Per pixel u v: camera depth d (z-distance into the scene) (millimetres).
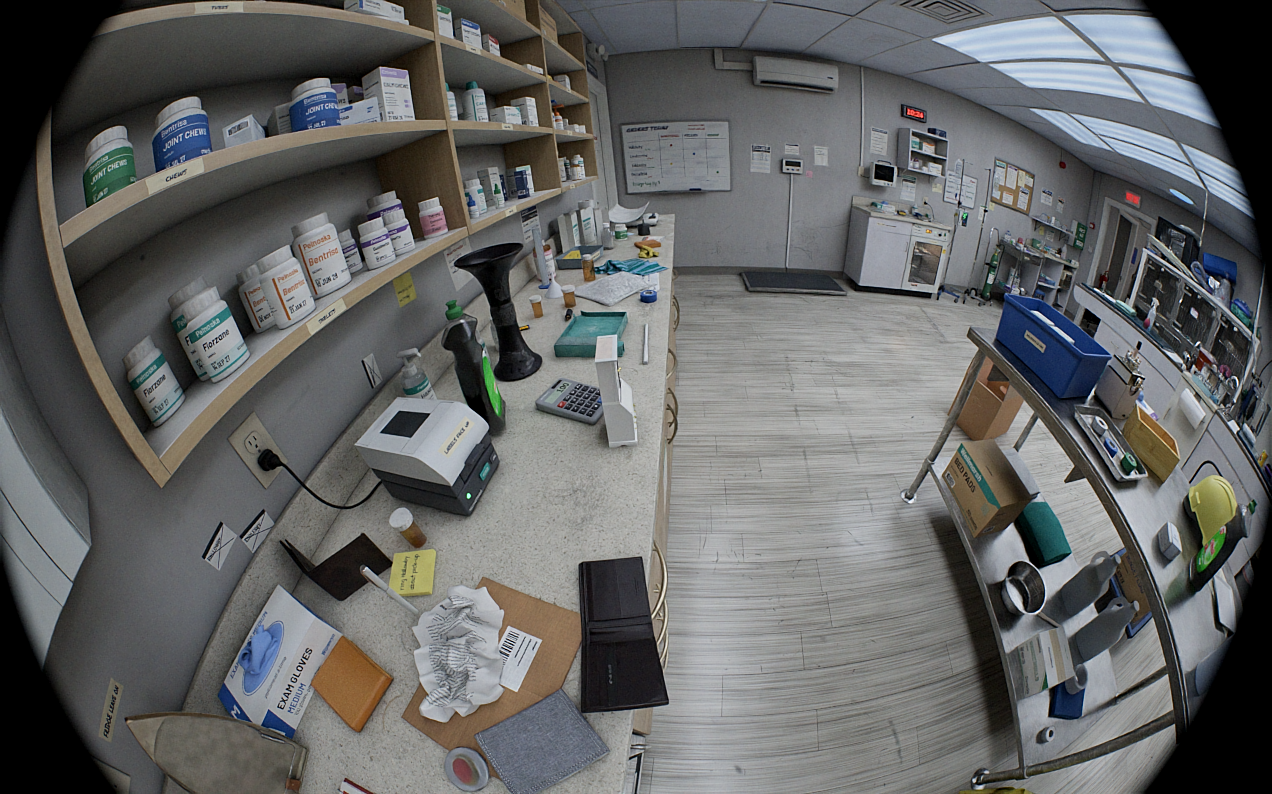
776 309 3163
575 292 1277
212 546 277
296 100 256
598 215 1726
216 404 213
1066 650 384
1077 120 871
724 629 1133
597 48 2082
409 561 466
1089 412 507
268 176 298
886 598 1087
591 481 593
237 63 152
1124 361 423
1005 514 851
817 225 3468
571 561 476
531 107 977
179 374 245
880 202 3122
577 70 1426
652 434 670
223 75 150
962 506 1043
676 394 2271
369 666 315
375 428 526
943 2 641
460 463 512
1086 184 1797
